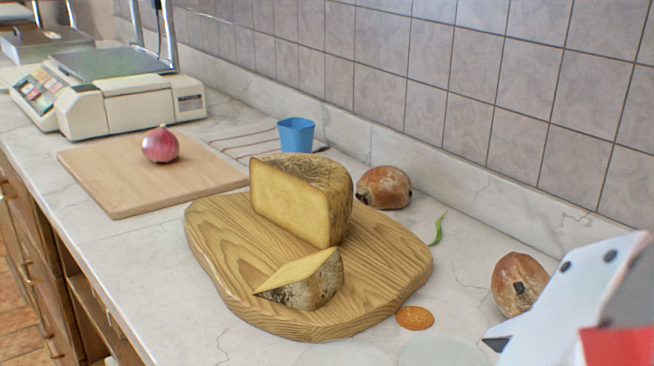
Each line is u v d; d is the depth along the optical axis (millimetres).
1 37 1957
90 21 2557
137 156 1165
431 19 965
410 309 760
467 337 719
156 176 1081
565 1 769
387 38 1063
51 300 1480
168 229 942
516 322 317
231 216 921
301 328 692
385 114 1130
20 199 1369
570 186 845
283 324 698
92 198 1027
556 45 798
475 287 817
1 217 2046
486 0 868
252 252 826
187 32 1755
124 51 1582
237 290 742
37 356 2018
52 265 1291
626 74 733
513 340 239
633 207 777
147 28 1998
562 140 834
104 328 1150
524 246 922
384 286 758
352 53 1156
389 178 1006
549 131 847
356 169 1182
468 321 748
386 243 858
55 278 1315
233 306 741
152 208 993
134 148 1204
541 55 821
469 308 772
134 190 1025
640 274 150
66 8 2815
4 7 3157
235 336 710
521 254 737
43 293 1604
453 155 1010
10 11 3045
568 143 827
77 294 1249
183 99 1369
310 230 835
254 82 1483
